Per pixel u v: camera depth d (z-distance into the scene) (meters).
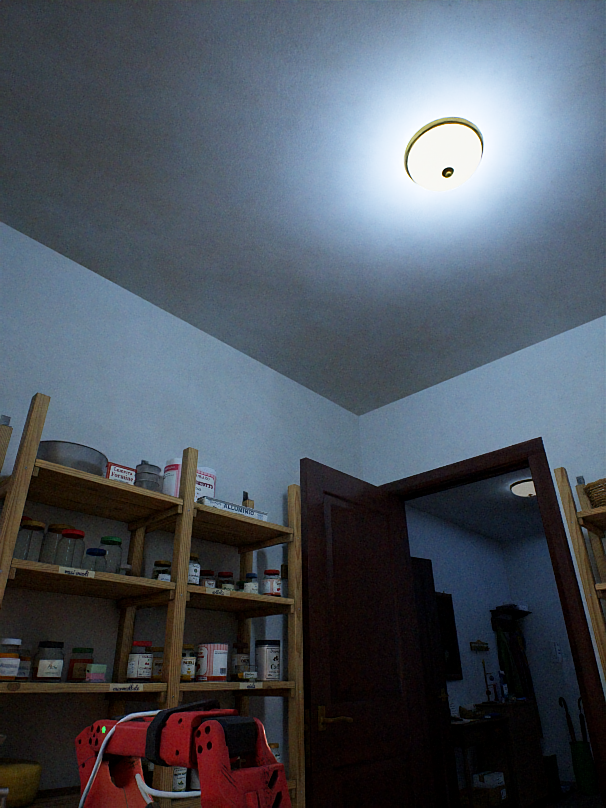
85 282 2.072
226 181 1.751
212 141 1.616
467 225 1.944
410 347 2.658
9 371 1.713
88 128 1.561
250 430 2.518
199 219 1.894
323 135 1.607
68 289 1.999
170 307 2.336
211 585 1.891
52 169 1.684
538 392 2.548
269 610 1.948
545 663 5.681
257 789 0.342
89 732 0.424
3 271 1.814
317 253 2.061
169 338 2.319
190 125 1.566
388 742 2.137
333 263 2.113
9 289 1.810
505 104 1.521
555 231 1.973
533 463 2.428
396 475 2.969
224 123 1.564
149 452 2.032
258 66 1.414
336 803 1.831
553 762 4.901
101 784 0.406
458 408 2.838
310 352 2.681
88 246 1.995
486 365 2.809
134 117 1.536
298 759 1.661
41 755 1.399
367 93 1.489
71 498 1.598
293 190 1.791
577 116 1.553
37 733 1.411
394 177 1.751
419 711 2.369
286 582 2.352
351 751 1.962
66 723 1.477
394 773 2.104
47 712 1.450
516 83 1.464
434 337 2.584
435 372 2.879
